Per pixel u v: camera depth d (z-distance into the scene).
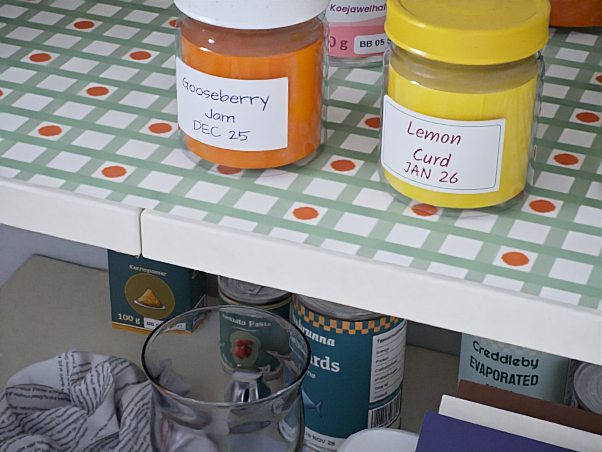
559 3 0.743
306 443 0.927
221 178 0.616
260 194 0.605
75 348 0.990
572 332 0.541
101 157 0.631
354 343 0.875
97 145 0.640
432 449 0.778
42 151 0.635
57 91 0.686
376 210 0.596
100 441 0.913
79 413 0.925
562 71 0.713
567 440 0.766
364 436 0.805
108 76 0.701
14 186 0.611
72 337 1.028
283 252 0.573
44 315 1.050
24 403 0.925
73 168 0.622
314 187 0.611
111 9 0.771
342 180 0.617
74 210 0.604
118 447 0.898
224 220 0.587
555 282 0.552
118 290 1.020
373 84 0.698
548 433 0.769
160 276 1.001
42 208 0.610
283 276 0.579
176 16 0.764
